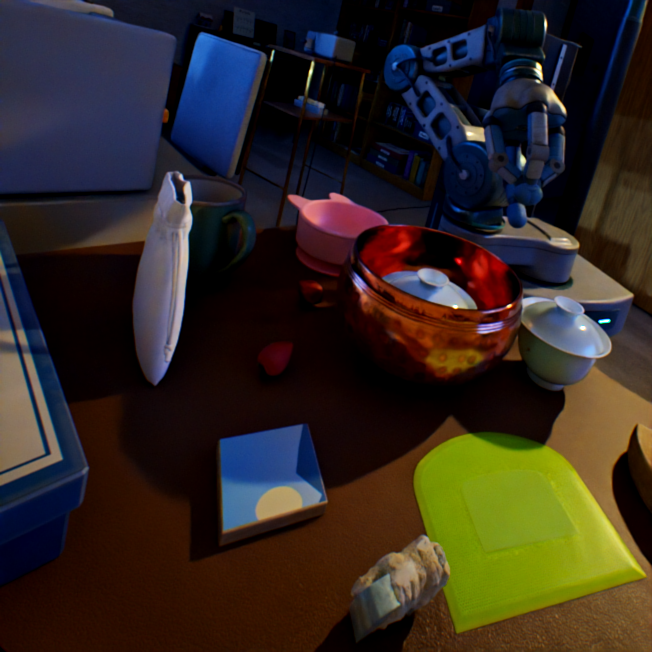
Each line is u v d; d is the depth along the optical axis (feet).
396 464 0.981
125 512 0.751
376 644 0.671
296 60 14.505
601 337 1.433
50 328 1.089
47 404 0.733
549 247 2.478
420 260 1.656
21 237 1.574
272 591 0.700
